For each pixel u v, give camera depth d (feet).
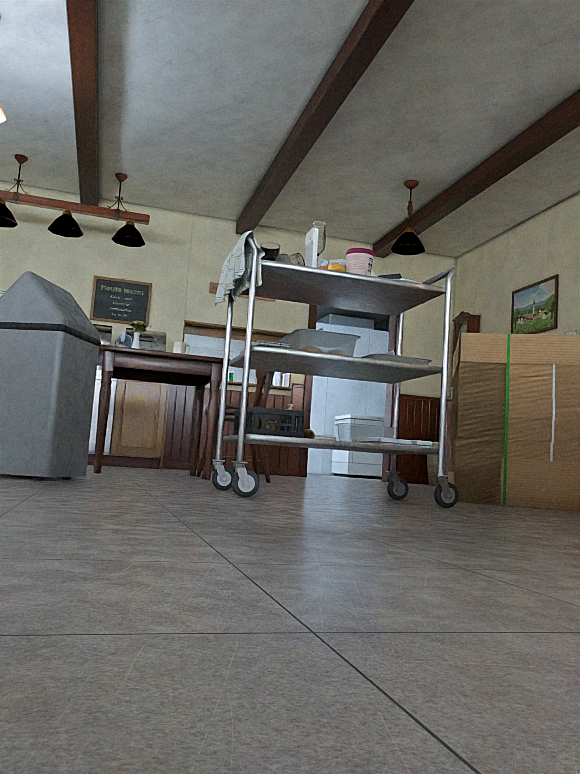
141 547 2.995
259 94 15.270
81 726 1.019
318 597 2.125
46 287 8.992
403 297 8.928
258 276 7.866
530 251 21.223
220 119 16.502
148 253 22.440
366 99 15.182
